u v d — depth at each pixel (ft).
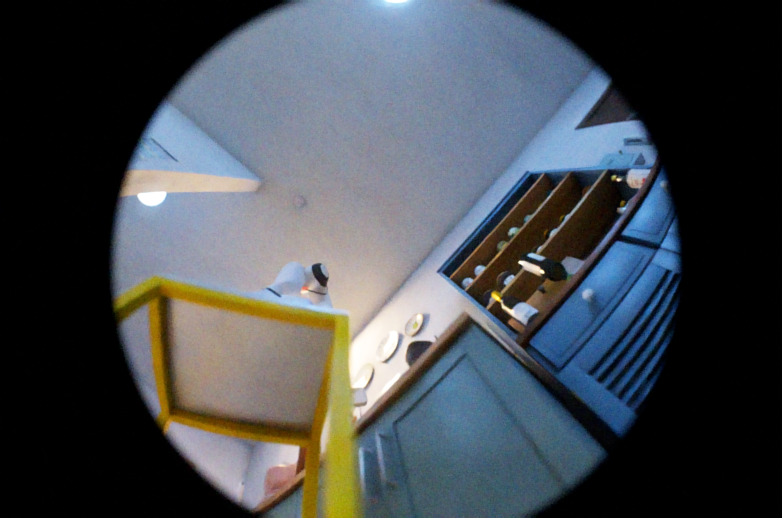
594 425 2.361
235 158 6.879
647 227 2.113
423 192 8.252
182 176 3.431
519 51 7.461
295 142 7.142
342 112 7.148
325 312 1.806
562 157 6.217
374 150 7.619
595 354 1.886
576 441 1.027
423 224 8.553
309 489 1.605
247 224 7.516
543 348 2.306
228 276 7.825
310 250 8.099
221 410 1.890
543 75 7.827
